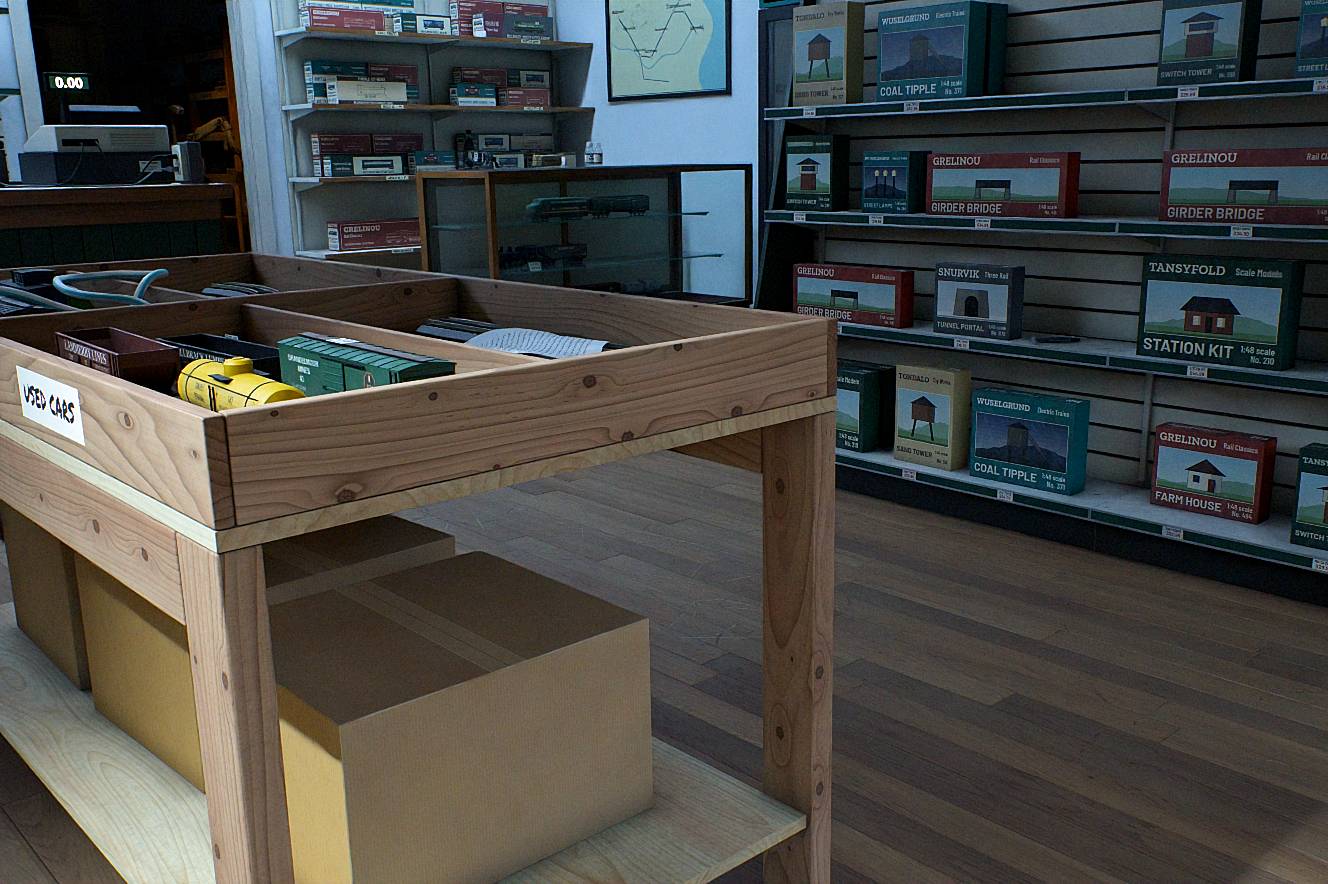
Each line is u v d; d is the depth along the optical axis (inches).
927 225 129.86
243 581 38.67
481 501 142.88
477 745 53.99
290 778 53.95
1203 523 114.17
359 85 248.49
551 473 46.28
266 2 243.52
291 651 56.60
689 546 125.15
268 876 40.98
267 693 39.86
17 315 65.23
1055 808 74.72
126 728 71.11
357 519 41.03
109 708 72.61
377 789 50.87
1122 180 122.42
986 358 137.68
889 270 137.12
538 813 57.05
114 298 77.37
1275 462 116.02
